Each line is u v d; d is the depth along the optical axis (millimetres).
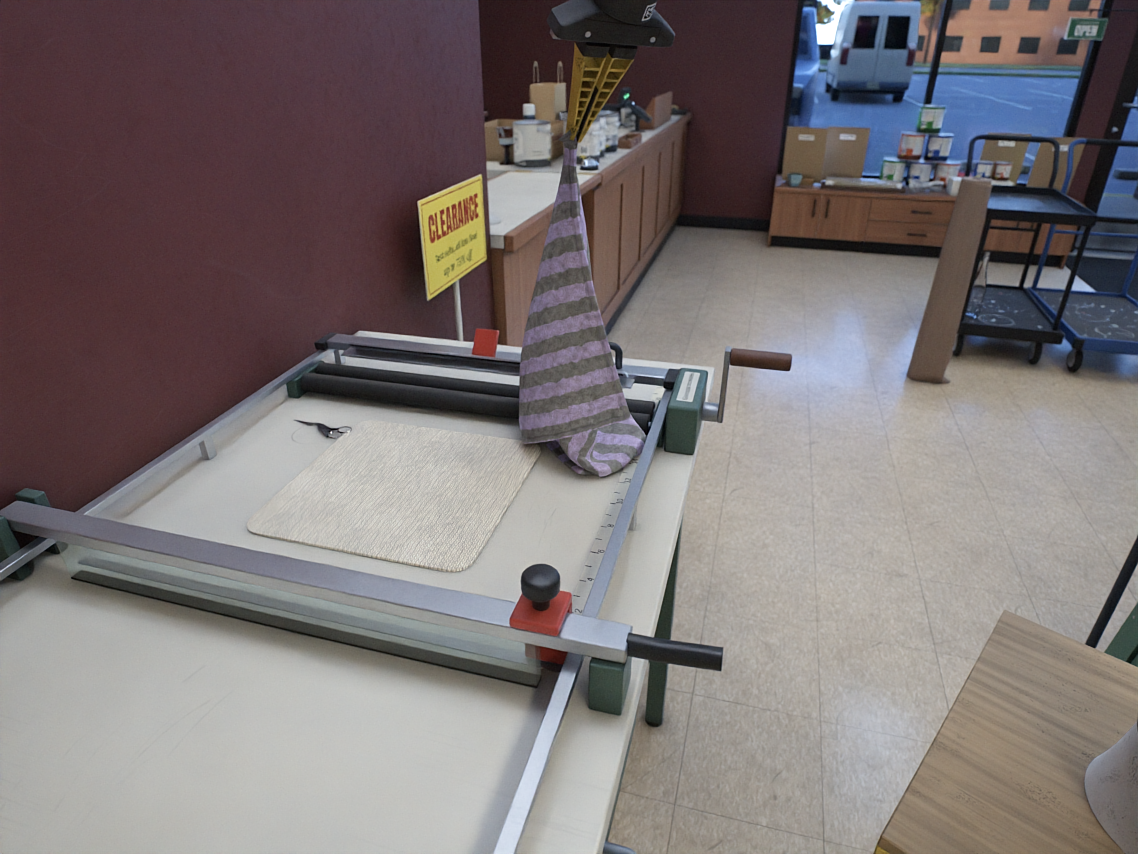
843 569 2151
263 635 699
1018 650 785
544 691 638
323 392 1155
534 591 585
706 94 5621
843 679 1778
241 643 689
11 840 512
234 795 547
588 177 2957
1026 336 3381
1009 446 2798
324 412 1123
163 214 939
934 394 3216
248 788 553
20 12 721
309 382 1153
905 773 1543
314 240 1268
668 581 1442
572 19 661
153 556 702
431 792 551
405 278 1614
